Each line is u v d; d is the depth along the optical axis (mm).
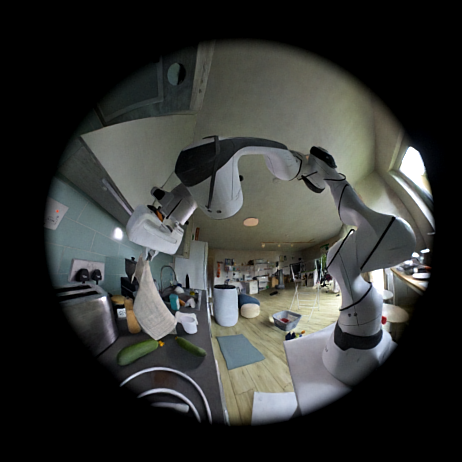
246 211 1940
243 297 2387
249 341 643
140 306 64
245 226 2583
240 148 104
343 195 121
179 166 87
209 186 123
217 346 487
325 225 2475
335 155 392
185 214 196
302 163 192
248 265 4935
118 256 171
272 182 1217
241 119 381
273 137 558
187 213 201
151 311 80
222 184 129
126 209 136
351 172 417
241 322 1354
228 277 4618
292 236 3443
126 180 84
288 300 2302
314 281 2887
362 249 52
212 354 89
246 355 322
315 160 173
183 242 1128
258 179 1188
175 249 258
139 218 94
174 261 1452
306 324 667
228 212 189
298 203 1605
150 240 144
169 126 113
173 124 122
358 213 70
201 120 333
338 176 133
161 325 74
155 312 88
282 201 1604
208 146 76
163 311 112
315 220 2190
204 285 1419
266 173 1077
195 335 191
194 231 2844
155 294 125
